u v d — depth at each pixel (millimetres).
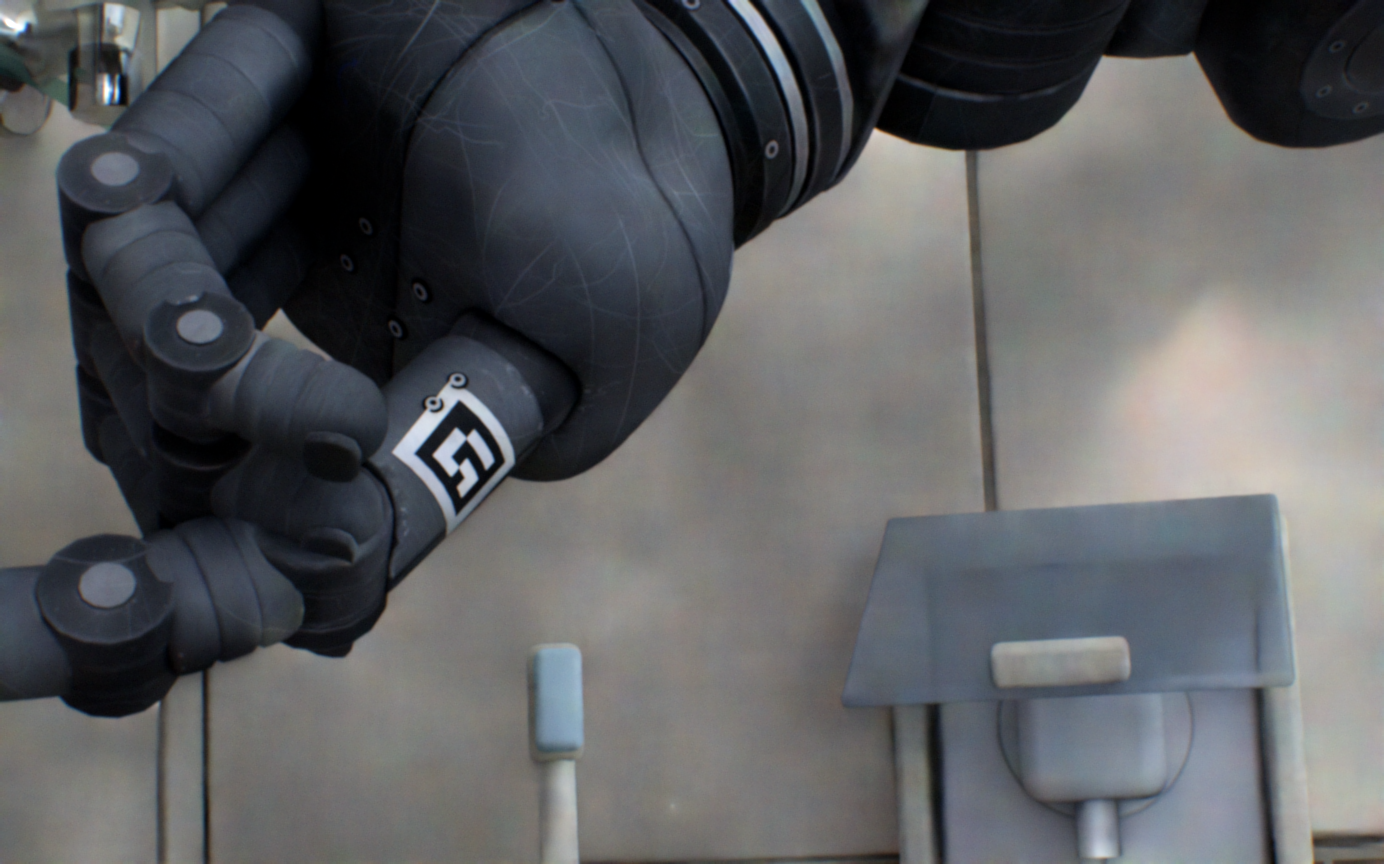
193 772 689
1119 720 610
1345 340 644
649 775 669
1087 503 653
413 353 434
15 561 600
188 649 371
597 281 397
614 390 416
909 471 665
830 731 659
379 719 688
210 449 373
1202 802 626
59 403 628
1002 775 638
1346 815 626
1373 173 649
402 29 399
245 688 698
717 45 436
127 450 402
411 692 687
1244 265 653
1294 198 653
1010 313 665
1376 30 512
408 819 682
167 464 372
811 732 660
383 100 400
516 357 405
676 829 665
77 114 596
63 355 632
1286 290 649
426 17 398
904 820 635
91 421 410
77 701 373
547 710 526
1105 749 609
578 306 399
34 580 366
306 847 687
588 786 672
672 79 425
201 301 361
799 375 676
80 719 627
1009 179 671
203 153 383
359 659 692
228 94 389
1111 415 655
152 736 667
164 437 374
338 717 691
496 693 681
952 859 638
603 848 668
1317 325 646
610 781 671
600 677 676
